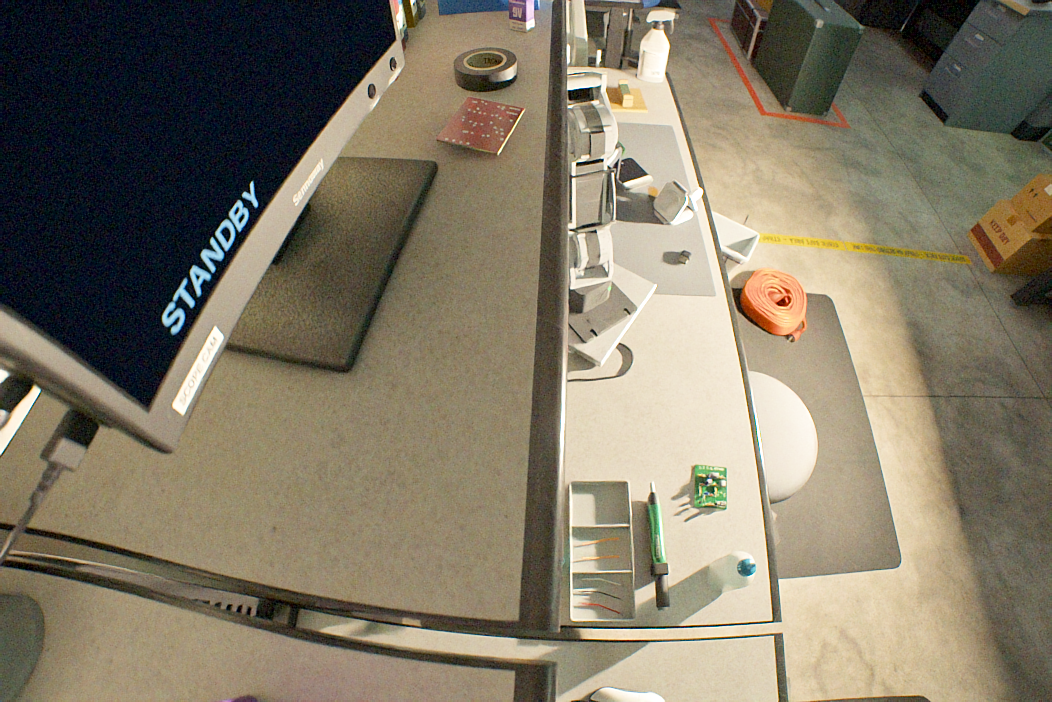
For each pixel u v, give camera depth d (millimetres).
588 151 648
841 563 1302
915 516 1358
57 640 192
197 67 171
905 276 1938
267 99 223
